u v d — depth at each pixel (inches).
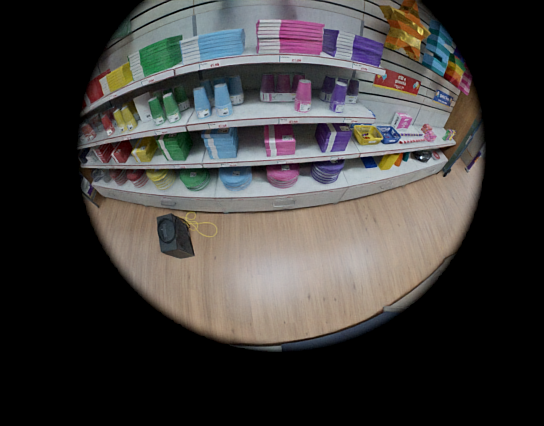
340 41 20.81
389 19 20.32
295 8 23.48
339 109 29.21
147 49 15.88
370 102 42.59
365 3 21.19
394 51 30.48
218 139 30.86
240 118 27.32
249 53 21.90
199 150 36.60
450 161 57.91
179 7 18.08
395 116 45.48
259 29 18.76
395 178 47.38
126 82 18.38
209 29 24.32
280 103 31.59
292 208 49.44
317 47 21.84
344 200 51.48
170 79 30.29
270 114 28.41
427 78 35.73
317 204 49.90
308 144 39.38
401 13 16.66
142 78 18.87
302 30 19.45
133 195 38.14
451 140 46.87
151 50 16.35
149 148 32.39
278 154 35.83
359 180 45.69
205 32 24.60
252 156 35.89
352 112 30.73
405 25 18.59
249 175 41.05
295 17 25.11
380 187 50.18
